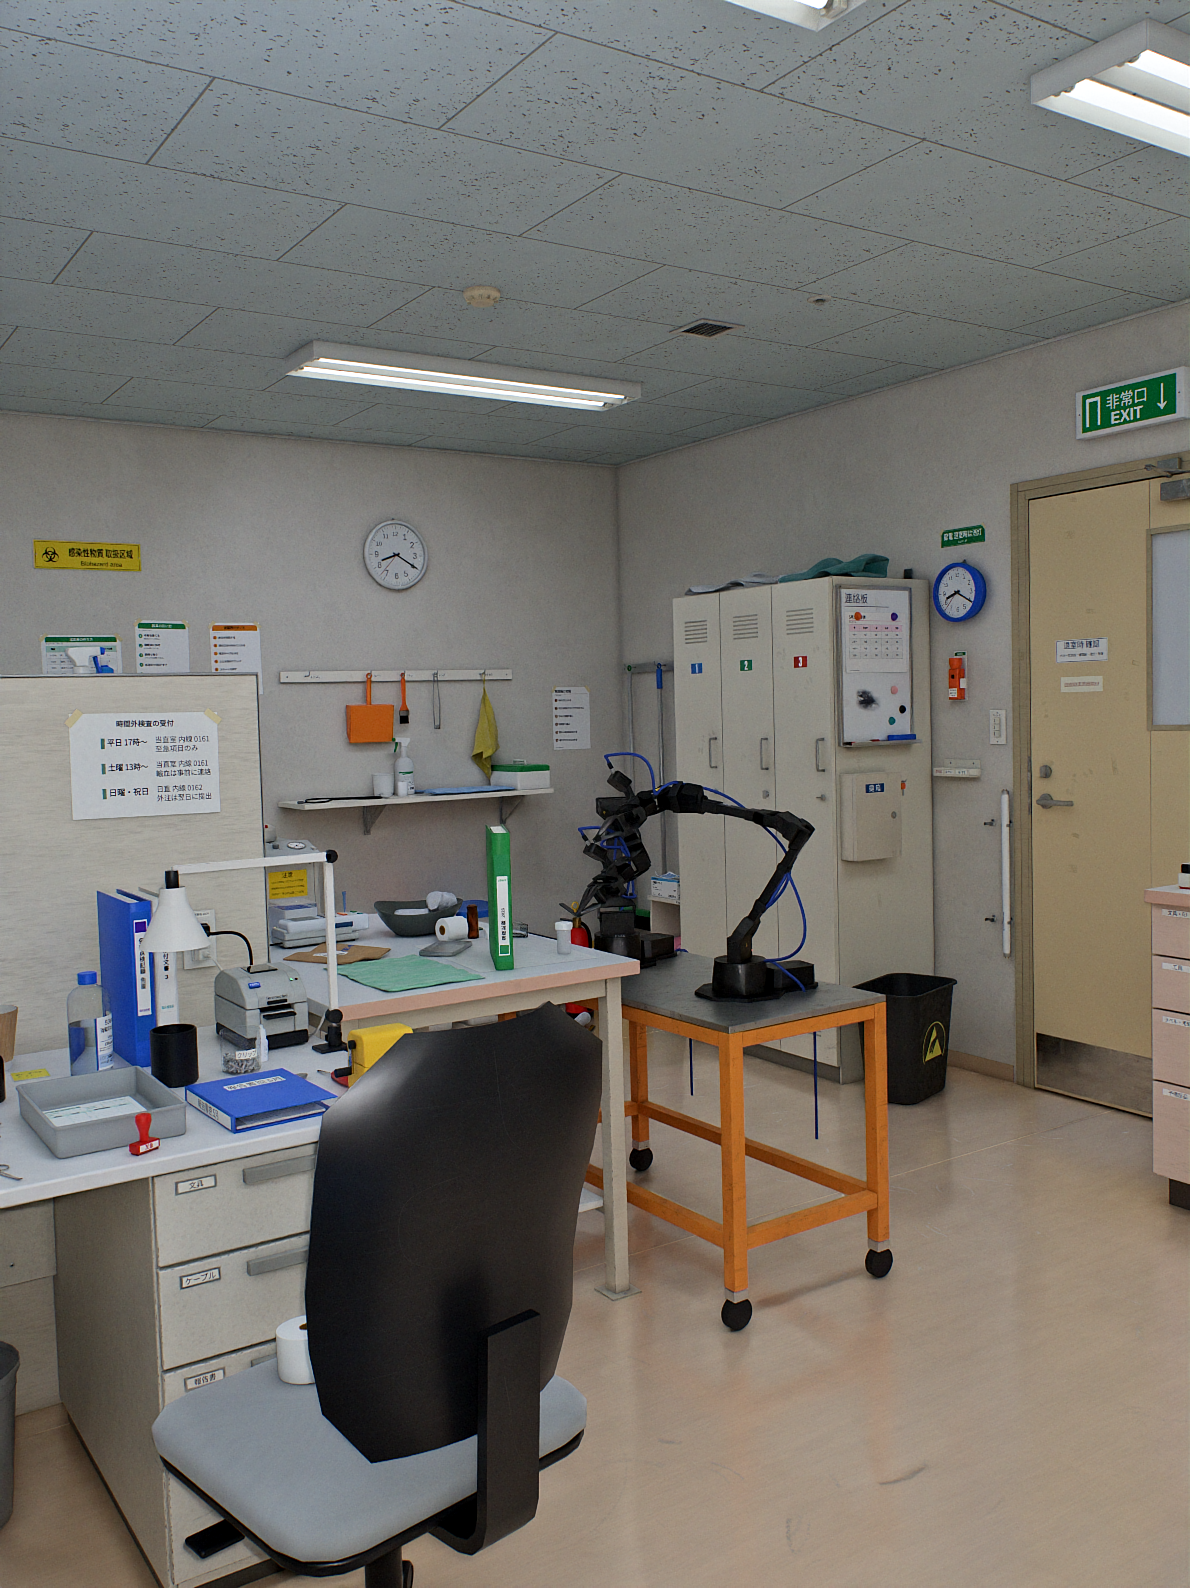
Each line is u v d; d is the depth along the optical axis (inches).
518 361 179.71
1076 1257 128.84
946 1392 104.53
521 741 249.62
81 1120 84.62
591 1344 114.05
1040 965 182.28
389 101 102.17
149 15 88.69
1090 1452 95.71
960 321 166.57
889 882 192.73
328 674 227.74
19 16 88.35
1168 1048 137.66
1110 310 163.63
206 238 130.26
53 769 104.81
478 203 123.25
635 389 193.11
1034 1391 104.30
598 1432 100.20
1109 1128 166.65
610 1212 123.24
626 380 191.90
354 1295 59.39
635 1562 84.87
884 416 200.93
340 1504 61.49
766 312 160.35
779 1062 200.29
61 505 204.11
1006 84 102.26
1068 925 178.17
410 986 112.27
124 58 94.36
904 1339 113.36
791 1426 100.27
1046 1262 127.90
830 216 129.12
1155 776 166.32
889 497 200.98
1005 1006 188.15
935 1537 86.53
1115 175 120.90
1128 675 168.68
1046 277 149.94
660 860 254.20
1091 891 174.92
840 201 125.31
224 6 87.84
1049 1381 105.76
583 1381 107.84
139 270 138.98
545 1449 67.76
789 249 138.22
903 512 198.84
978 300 157.93
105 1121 79.35
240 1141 80.77
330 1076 94.59
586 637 256.74
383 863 235.13
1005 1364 108.64
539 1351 62.93
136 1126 80.49
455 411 208.66
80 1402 98.19
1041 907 181.62
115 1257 86.80
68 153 109.87
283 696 224.22
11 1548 88.14
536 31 92.23
